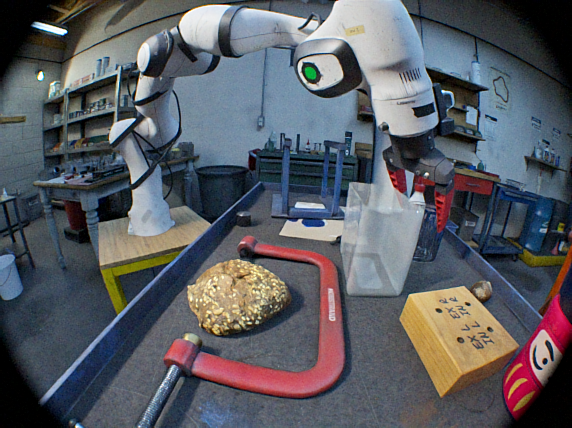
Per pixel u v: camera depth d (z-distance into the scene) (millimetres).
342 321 227
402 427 108
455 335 153
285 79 2058
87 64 2145
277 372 159
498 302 230
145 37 2001
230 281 237
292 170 1819
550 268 1524
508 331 173
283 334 218
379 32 180
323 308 244
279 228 487
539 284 1304
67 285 1168
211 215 2097
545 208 1546
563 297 79
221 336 207
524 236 1838
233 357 184
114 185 1291
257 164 1839
